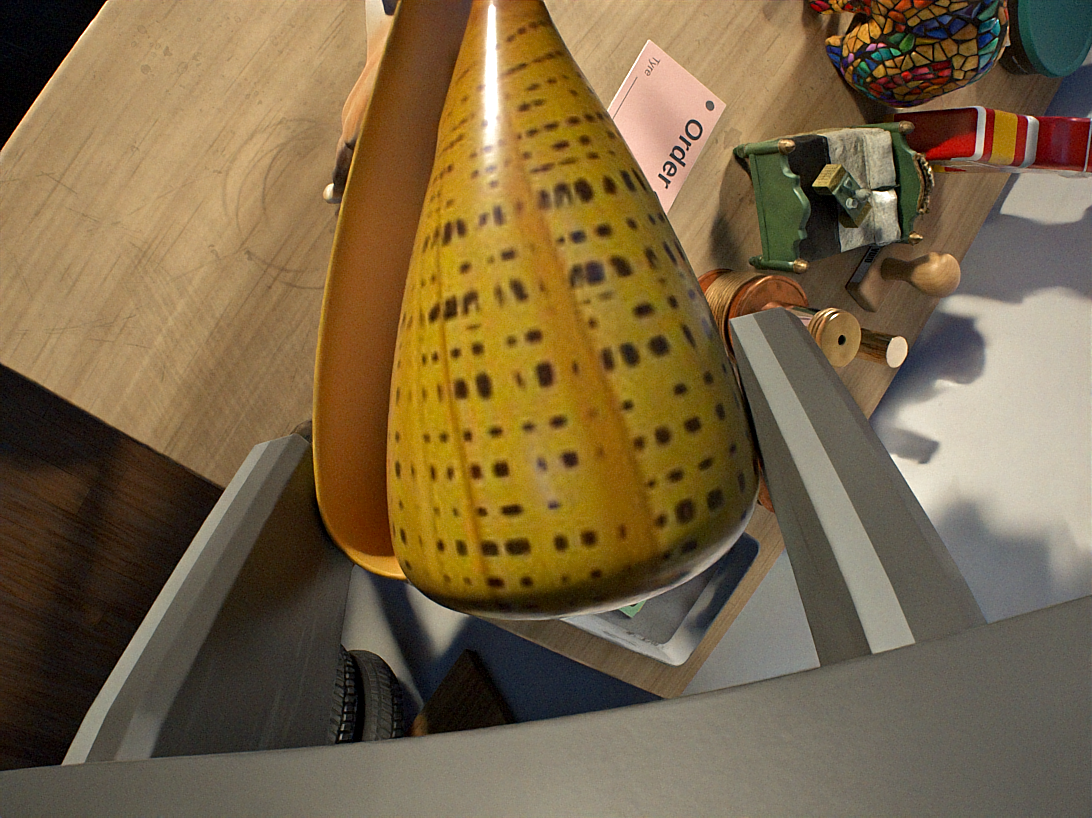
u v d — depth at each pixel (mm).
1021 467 428
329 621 93
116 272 300
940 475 474
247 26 295
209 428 338
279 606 82
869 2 369
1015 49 477
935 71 379
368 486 109
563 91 81
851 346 355
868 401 529
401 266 106
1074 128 389
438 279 79
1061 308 459
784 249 410
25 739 1095
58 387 301
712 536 80
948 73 376
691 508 77
